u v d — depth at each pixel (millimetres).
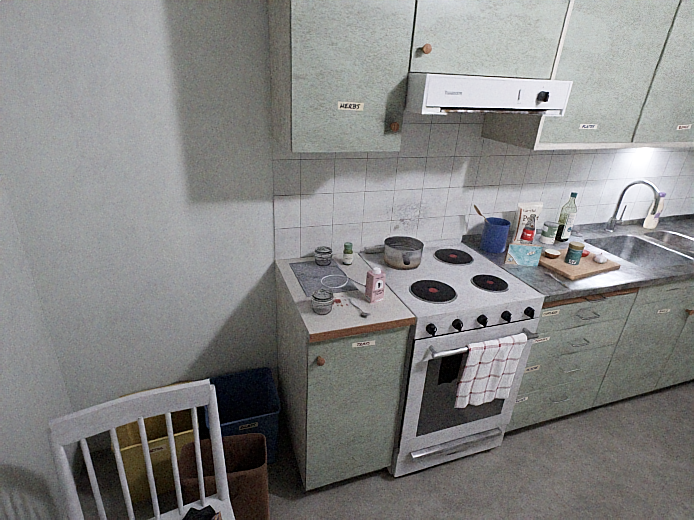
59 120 1380
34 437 1432
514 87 1397
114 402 1073
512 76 1501
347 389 1550
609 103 1735
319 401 1525
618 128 1810
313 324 1405
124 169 1504
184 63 1433
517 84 1396
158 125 1483
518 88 1404
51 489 1531
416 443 1779
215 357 1965
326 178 1778
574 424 2260
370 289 1531
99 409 1052
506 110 1481
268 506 1644
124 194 1538
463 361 1613
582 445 2133
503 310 1627
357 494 1816
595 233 2422
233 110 1547
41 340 1568
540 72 1534
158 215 1609
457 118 1877
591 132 1767
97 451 1950
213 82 1487
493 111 1420
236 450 1660
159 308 1768
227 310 1884
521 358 1787
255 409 2115
